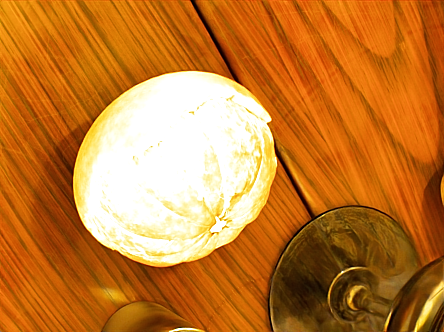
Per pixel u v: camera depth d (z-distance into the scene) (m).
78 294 0.426
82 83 0.416
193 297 0.447
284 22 0.449
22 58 0.405
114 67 0.421
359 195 0.475
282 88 0.453
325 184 0.467
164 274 0.441
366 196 0.477
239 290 0.456
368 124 0.473
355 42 0.465
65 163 0.417
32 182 0.413
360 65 0.467
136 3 0.422
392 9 0.471
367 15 0.466
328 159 0.466
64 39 0.411
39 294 0.419
